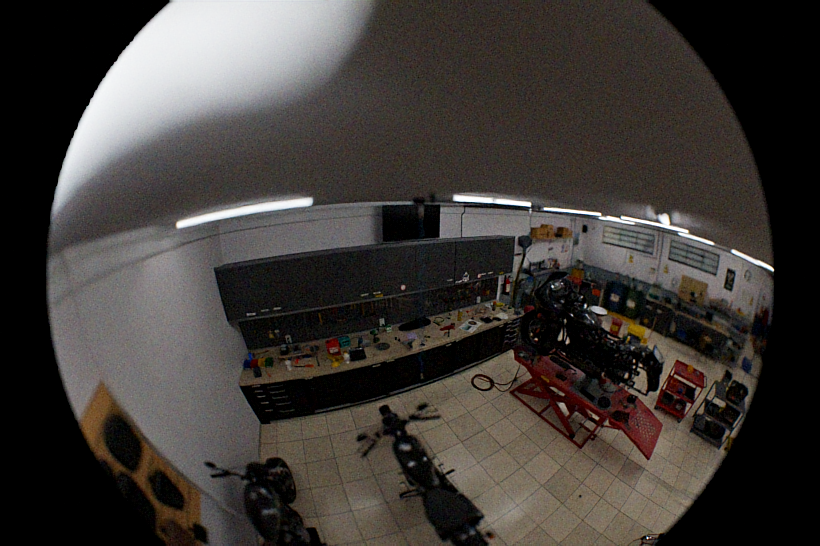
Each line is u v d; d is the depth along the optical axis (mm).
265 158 368
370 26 84
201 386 1322
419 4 63
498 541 940
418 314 4068
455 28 87
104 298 359
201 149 209
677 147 112
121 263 548
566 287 2683
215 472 863
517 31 76
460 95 198
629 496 675
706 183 125
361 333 3669
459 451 2262
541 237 4704
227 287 2289
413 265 3343
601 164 353
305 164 494
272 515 737
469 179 917
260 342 2977
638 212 1197
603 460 1448
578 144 281
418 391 3439
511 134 310
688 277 2734
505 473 1818
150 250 894
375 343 3381
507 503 1403
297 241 2926
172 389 874
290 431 2434
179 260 1358
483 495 1581
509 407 2894
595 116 165
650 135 135
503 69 132
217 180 422
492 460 2048
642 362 1365
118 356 398
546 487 1450
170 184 288
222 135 198
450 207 3782
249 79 109
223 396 1682
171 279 1202
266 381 2351
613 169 358
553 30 61
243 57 77
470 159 533
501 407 2923
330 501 1505
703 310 2229
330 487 1696
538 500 1314
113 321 420
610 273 5609
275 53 89
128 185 153
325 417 2807
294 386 2533
